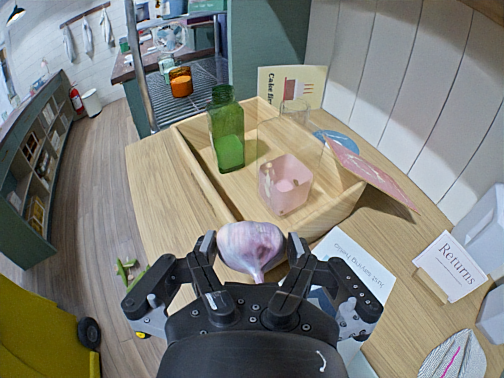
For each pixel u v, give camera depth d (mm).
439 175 339
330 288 135
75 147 1817
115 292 961
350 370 186
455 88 236
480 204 231
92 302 879
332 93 513
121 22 1750
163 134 472
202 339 52
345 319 93
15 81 997
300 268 121
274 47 463
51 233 1111
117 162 1653
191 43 934
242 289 109
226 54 986
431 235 321
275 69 437
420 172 381
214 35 886
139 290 94
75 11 1127
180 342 54
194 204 349
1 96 1065
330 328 82
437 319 218
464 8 127
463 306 221
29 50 927
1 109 1148
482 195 253
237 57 437
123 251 1141
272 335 54
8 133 577
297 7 397
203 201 346
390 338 213
